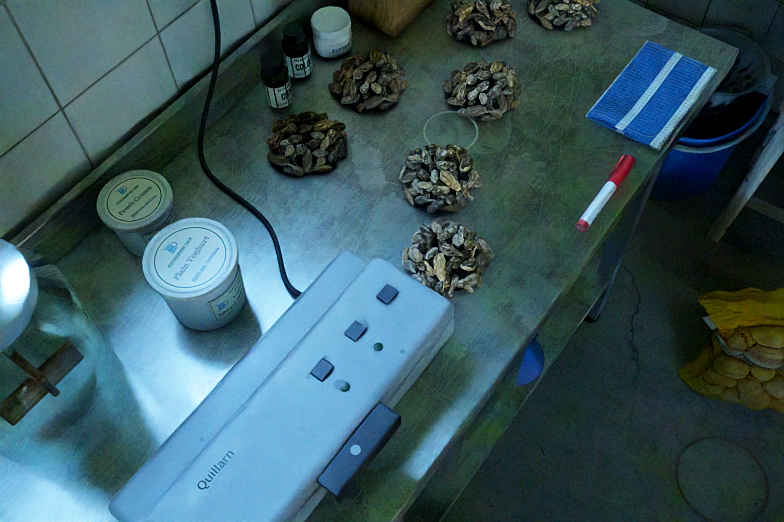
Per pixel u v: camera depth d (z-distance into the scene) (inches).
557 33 46.61
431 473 33.64
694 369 66.51
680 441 65.76
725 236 76.28
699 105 43.54
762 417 66.65
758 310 59.29
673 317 71.84
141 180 37.95
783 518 62.26
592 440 66.01
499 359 35.69
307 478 29.86
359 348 32.60
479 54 45.88
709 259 74.97
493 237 39.16
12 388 35.59
